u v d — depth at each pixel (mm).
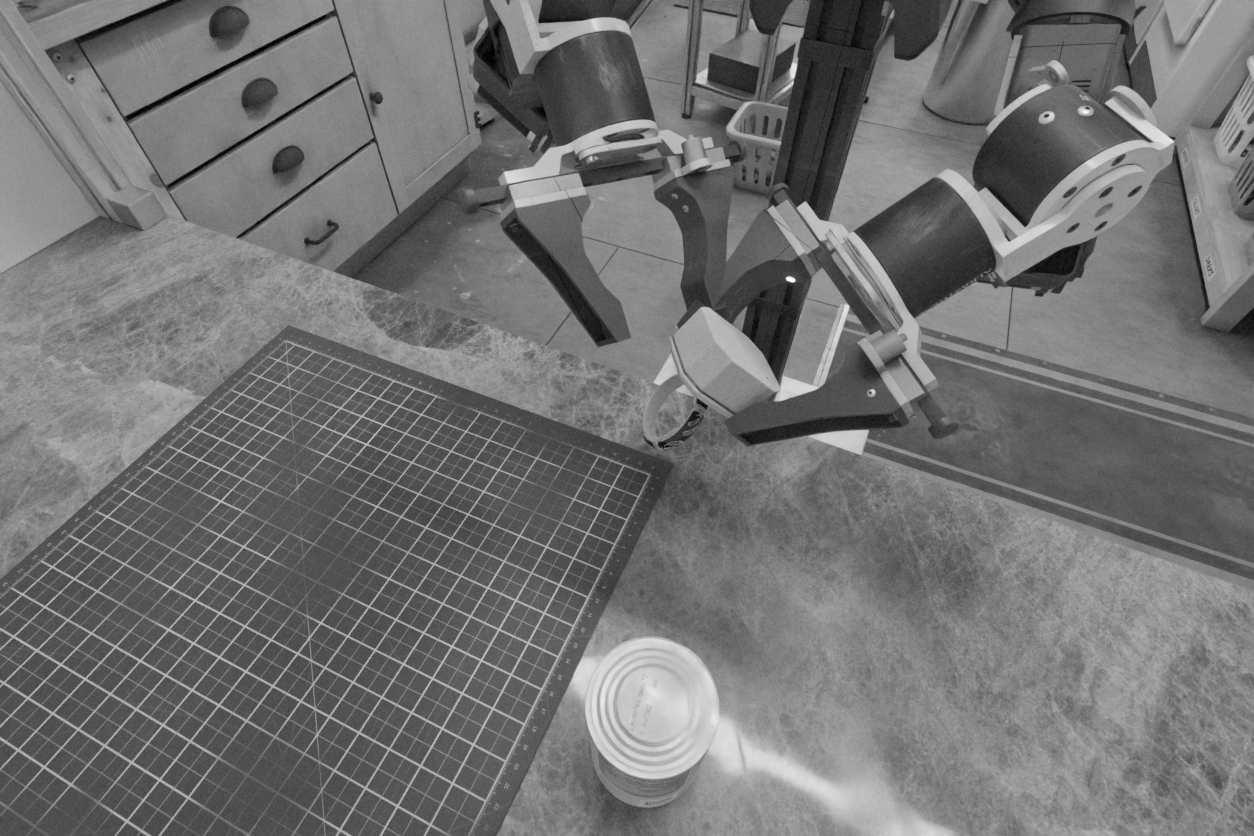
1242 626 496
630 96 326
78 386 641
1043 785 426
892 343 298
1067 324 1909
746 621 495
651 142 336
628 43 330
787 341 800
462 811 412
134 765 427
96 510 549
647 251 2116
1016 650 482
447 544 531
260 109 1469
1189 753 439
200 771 425
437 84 1996
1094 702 459
